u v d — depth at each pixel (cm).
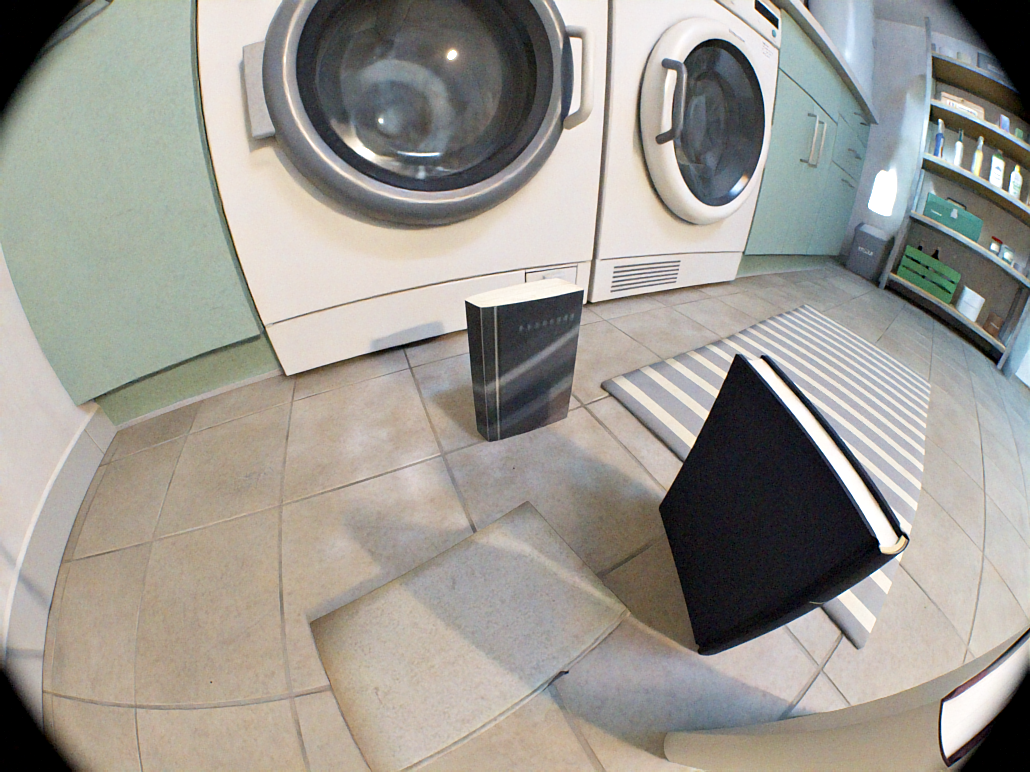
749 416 17.6
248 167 28.2
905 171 94.9
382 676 17.9
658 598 23.6
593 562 26.7
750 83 45.4
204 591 21.0
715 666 18.3
